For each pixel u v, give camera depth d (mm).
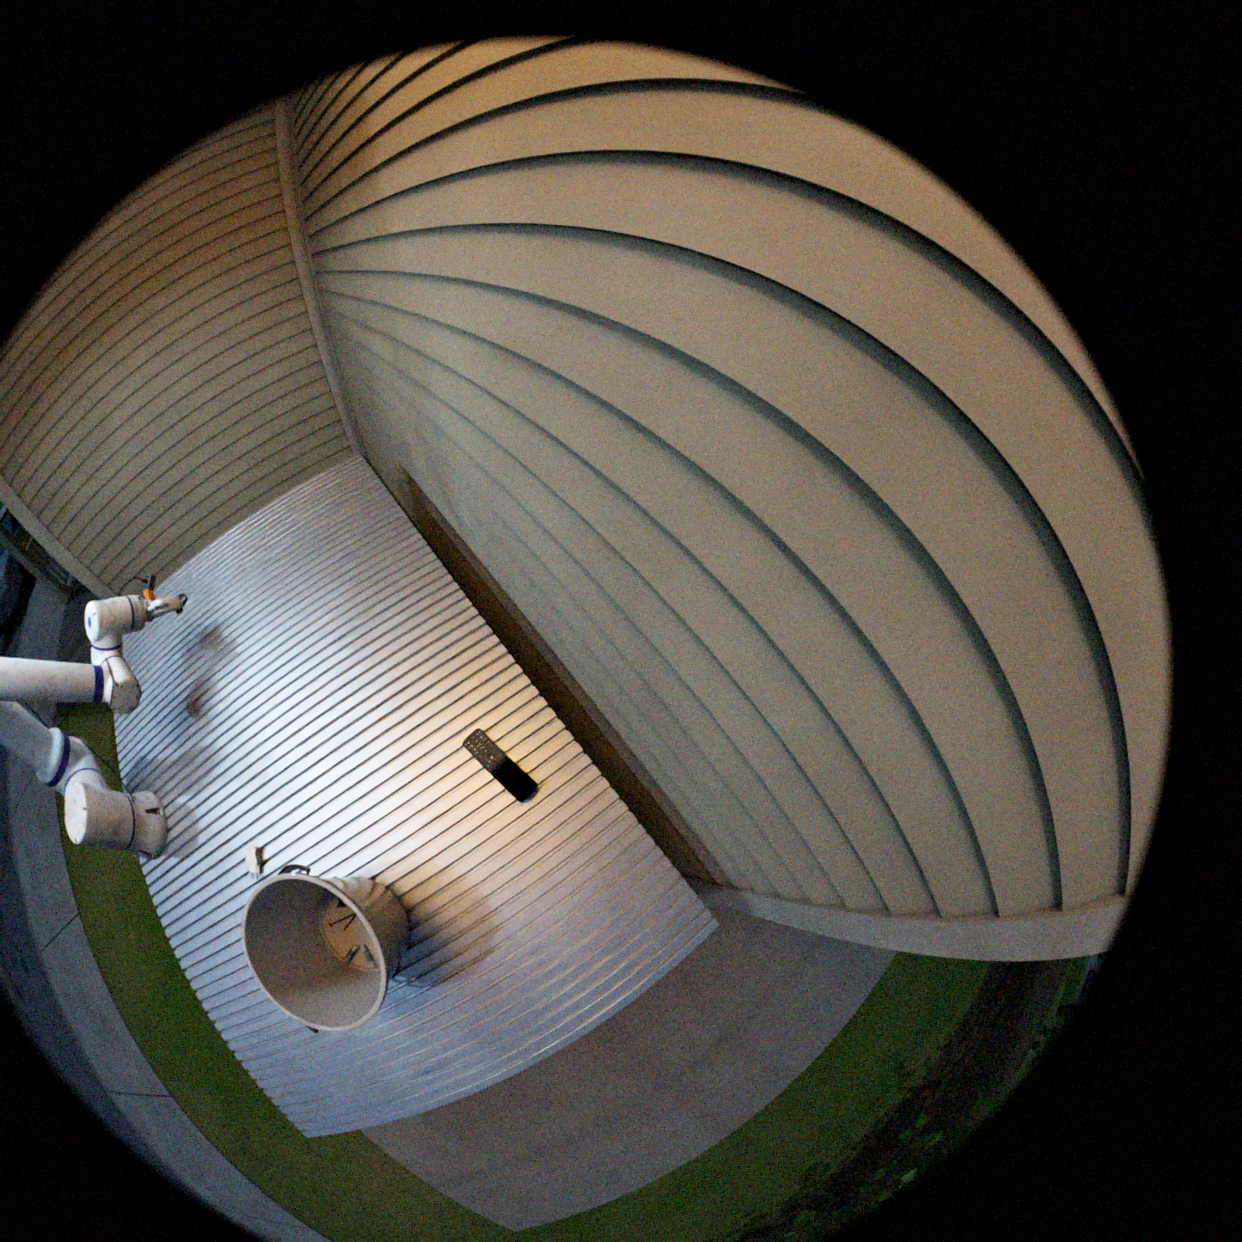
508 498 791
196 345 798
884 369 134
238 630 864
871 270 80
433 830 714
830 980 1156
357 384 1319
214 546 990
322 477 1124
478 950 621
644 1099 943
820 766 409
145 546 1352
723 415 286
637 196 149
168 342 661
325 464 1958
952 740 214
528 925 659
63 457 540
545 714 828
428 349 640
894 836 323
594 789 768
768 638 406
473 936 632
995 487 105
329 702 805
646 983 601
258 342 1041
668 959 627
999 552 122
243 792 698
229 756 738
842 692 332
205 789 685
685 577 476
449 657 869
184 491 1356
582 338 349
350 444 1953
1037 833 114
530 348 421
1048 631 96
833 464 226
